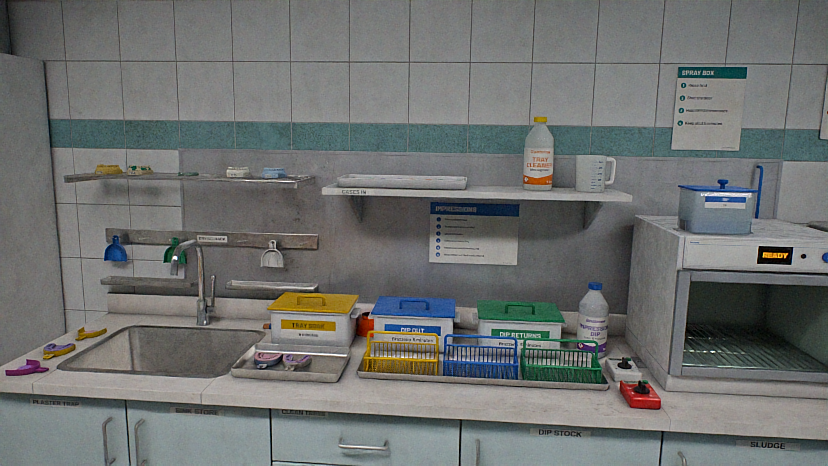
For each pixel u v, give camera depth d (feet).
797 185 6.165
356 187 5.927
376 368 5.291
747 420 4.603
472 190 5.834
